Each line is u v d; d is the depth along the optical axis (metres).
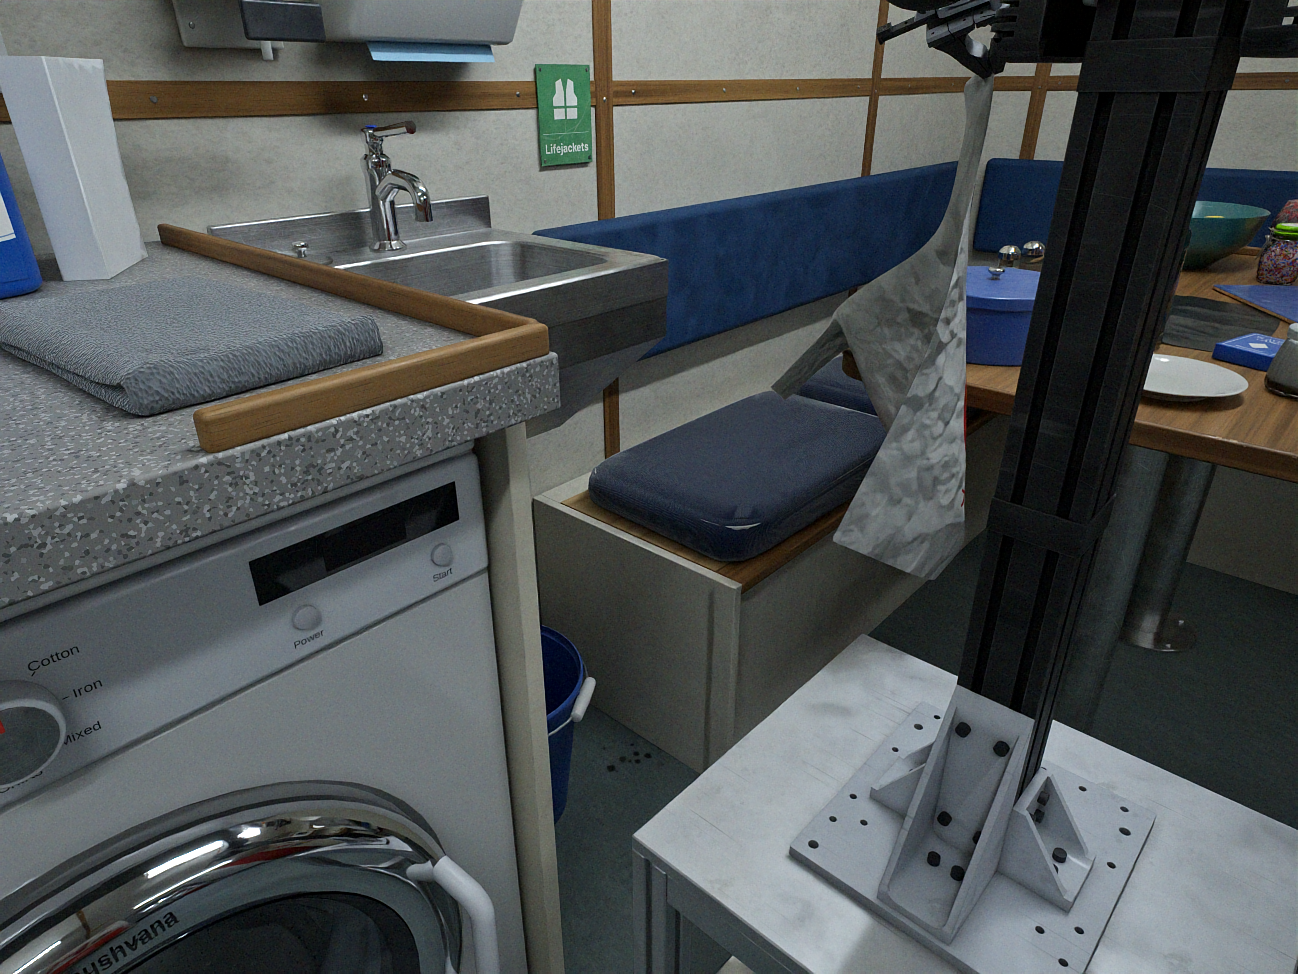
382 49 0.991
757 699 1.469
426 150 1.146
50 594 0.428
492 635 0.683
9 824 0.448
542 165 1.291
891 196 2.061
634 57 1.376
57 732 0.428
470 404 0.506
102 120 0.771
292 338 0.499
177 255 0.852
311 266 0.710
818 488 1.373
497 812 0.756
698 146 1.555
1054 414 0.538
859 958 0.634
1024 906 0.662
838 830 0.728
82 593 0.446
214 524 0.410
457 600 0.642
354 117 1.059
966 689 0.653
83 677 0.450
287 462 0.429
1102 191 0.480
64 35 0.826
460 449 0.598
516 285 0.898
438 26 1.010
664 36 1.412
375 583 0.574
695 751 1.418
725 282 1.658
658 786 1.406
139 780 0.494
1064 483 0.556
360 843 0.582
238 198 0.985
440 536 0.605
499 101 1.206
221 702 0.520
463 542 0.624
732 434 1.571
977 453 1.977
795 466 1.441
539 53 1.236
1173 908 0.673
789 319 1.970
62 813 0.467
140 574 0.462
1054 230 0.503
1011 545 0.598
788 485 1.374
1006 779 0.625
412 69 1.098
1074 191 0.489
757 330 1.883
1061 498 0.561
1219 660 1.709
